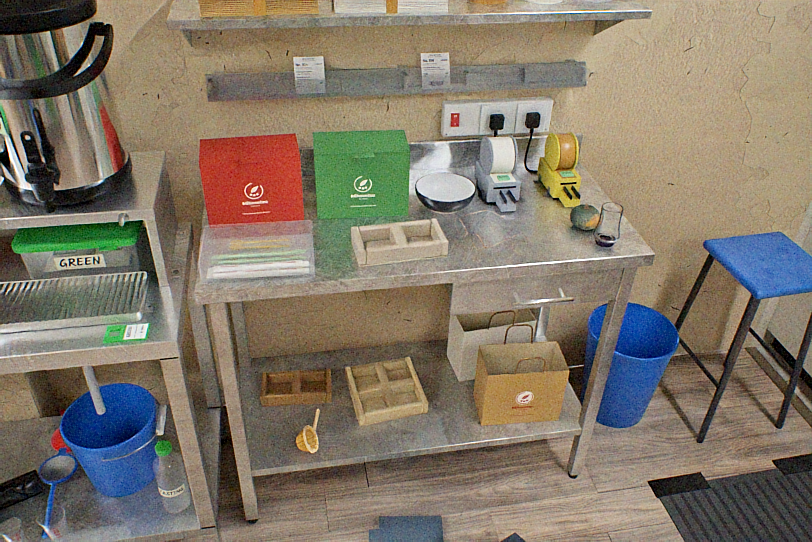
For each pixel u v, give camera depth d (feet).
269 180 5.291
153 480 6.174
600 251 5.336
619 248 5.378
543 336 7.643
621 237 5.508
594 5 5.145
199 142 5.861
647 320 7.567
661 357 6.868
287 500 6.703
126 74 5.437
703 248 7.621
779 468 7.176
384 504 6.702
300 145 6.050
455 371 7.106
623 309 5.736
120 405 6.237
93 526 5.787
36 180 4.207
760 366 8.440
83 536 5.710
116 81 5.454
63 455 6.219
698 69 6.332
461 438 6.441
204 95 5.639
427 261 5.155
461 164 6.379
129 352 4.592
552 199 5.964
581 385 8.092
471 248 5.314
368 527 6.493
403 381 6.824
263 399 6.616
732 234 7.580
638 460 7.229
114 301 4.903
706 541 6.466
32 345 4.528
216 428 6.678
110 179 4.707
